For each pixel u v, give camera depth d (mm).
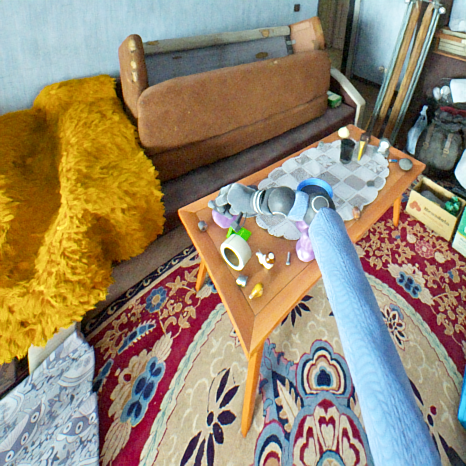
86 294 886
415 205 1707
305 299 1200
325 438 869
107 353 993
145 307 1114
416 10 2020
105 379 941
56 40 1410
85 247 899
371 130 2236
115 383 934
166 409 892
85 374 922
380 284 1290
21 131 1147
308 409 911
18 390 885
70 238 878
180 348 1011
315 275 898
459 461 836
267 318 765
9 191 906
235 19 2334
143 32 1780
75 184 978
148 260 1182
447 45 2705
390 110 3156
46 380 921
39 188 1008
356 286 489
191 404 902
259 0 2485
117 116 1278
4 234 862
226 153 1592
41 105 1264
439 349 1080
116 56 1673
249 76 1650
